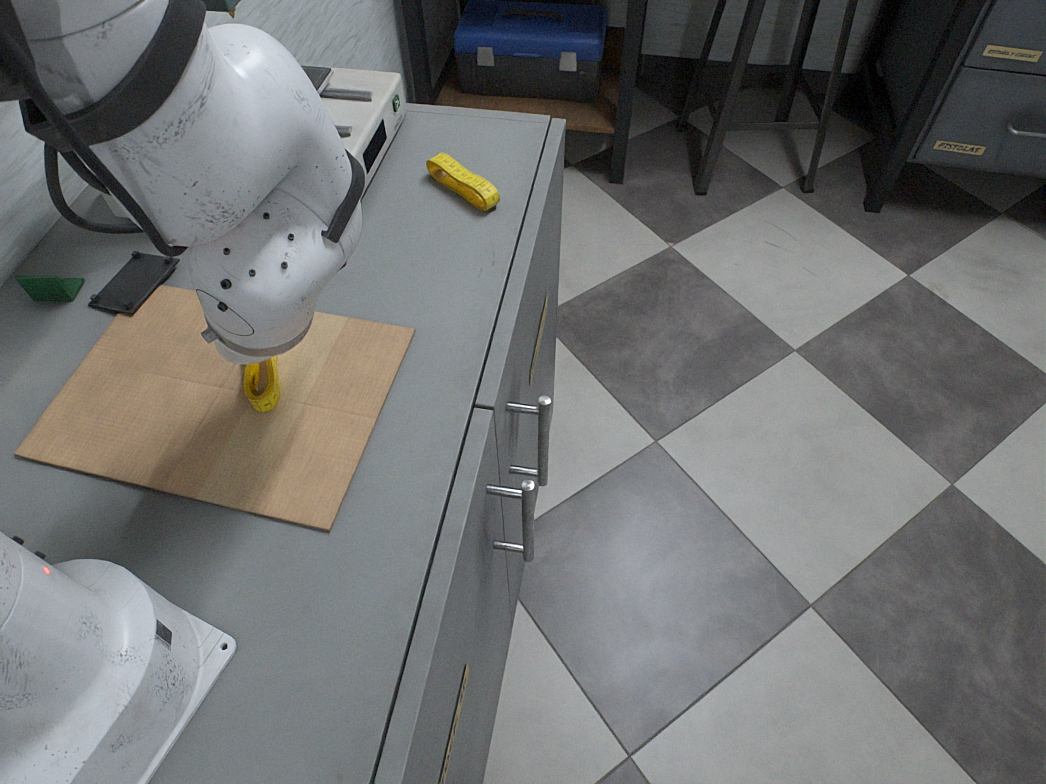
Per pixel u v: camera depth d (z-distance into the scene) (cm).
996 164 166.1
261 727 44.6
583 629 121.5
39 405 60.3
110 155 30.6
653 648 119.3
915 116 162.1
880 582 125.4
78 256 71.8
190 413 59.0
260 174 35.3
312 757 43.5
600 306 167.0
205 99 30.7
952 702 112.7
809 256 176.3
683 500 136.1
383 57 165.2
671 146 204.9
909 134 166.1
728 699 114.1
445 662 52.9
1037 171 165.3
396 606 49.3
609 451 143.0
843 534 131.1
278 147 35.6
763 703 113.6
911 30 178.4
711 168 184.4
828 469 139.5
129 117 28.5
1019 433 143.7
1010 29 140.9
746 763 108.3
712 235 181.4
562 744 110.6
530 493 60.2
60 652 35.4
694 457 141.8
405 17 166.1
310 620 48.8
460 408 59.4
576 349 159.2
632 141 206.6
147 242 72.8
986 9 140.1
